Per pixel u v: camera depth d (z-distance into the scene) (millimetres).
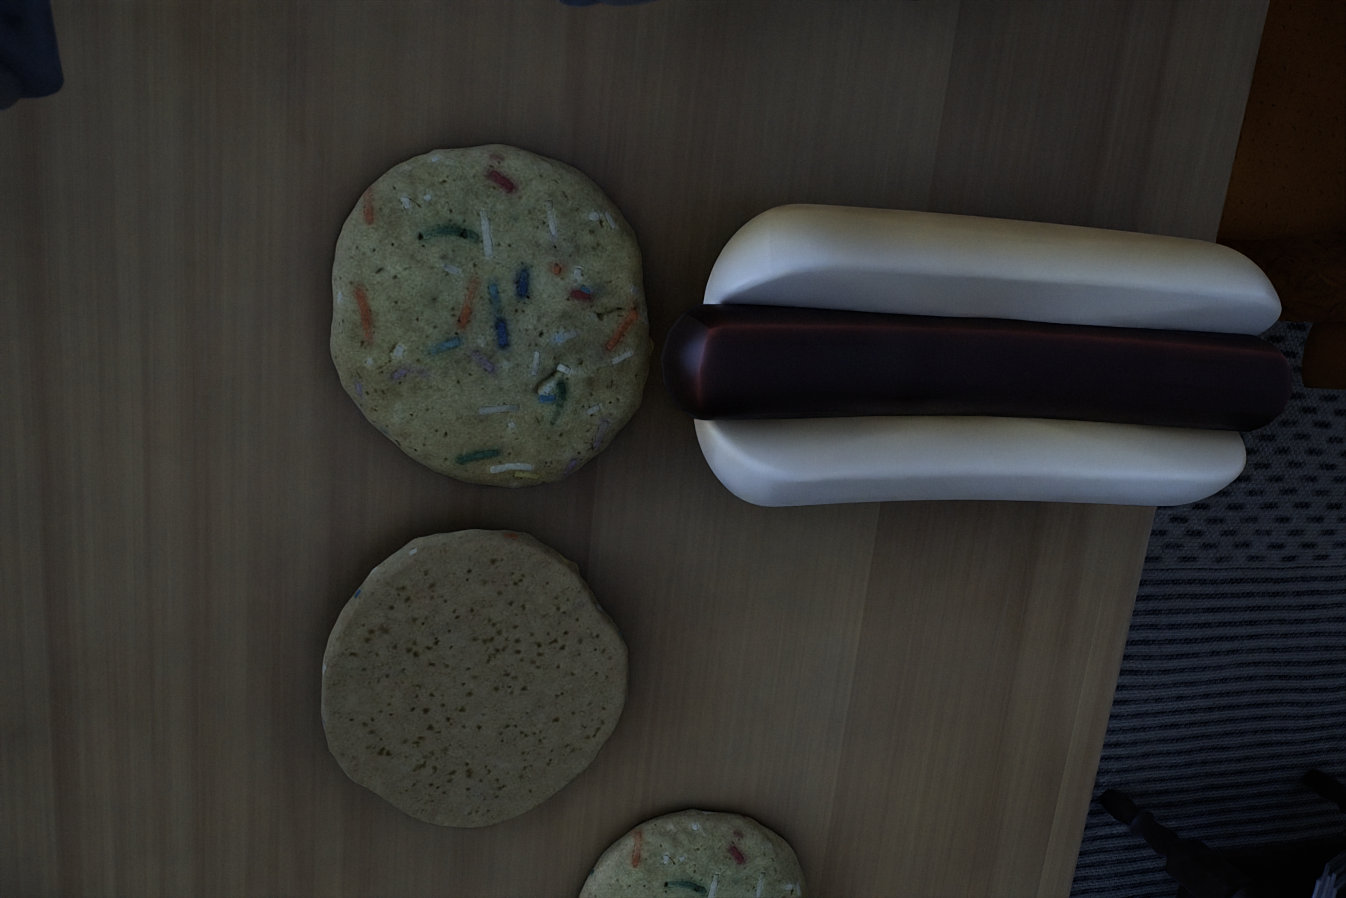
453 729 250
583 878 287
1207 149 285
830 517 281
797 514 277
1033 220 275
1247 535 1343
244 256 222
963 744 314
